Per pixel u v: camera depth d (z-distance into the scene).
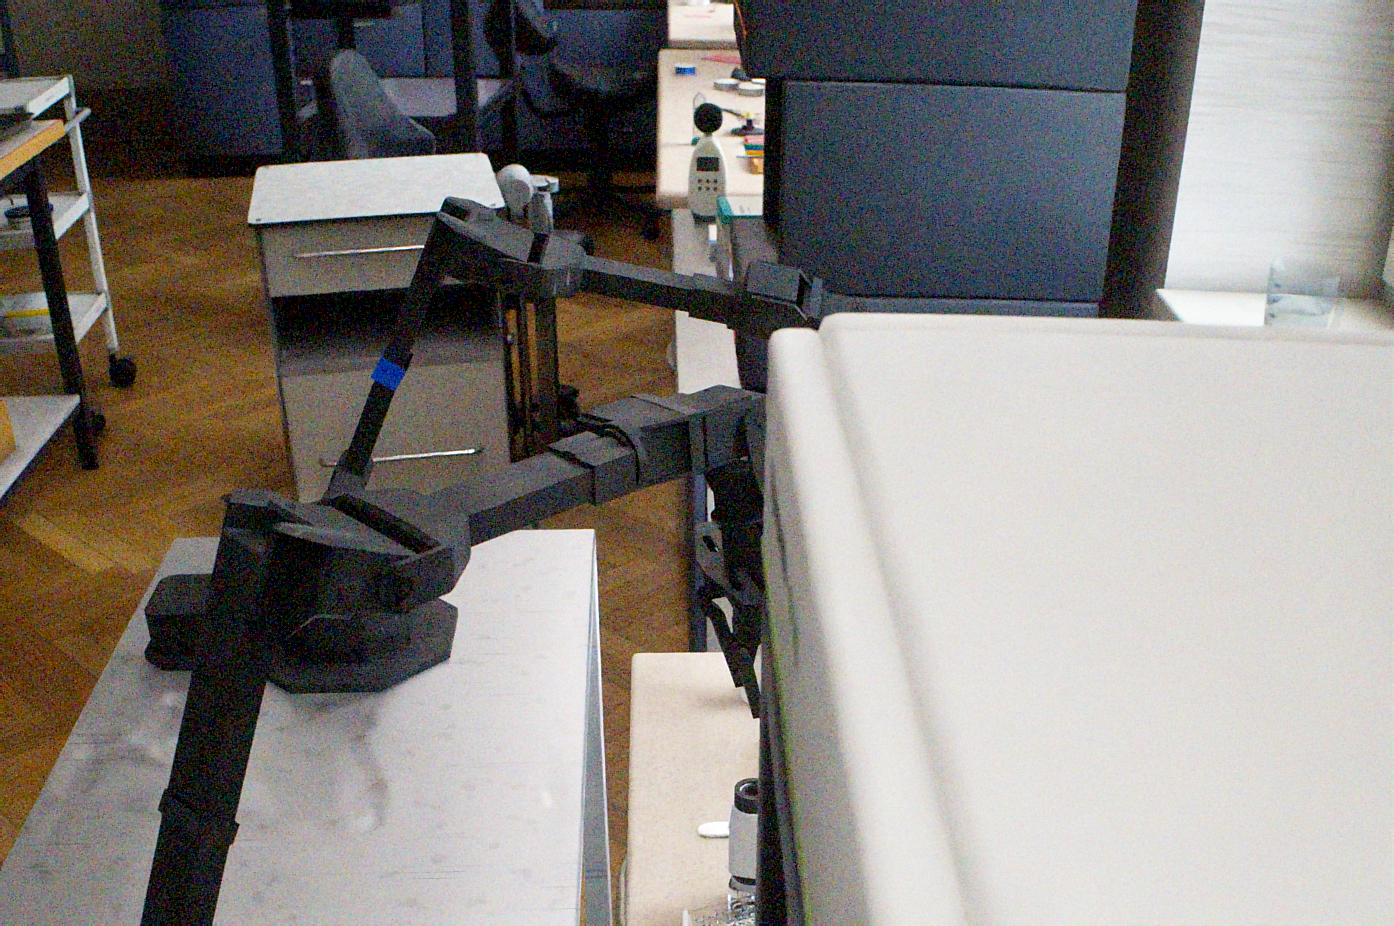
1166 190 2.029
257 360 4.458
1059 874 0.320
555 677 1.457
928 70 1.889
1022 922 0.307
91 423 3.760
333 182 2.798
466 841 1.248
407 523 0.840
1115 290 2.287
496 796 1.300
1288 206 1.999
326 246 2.641
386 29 5.932
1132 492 0.478
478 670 1.463
